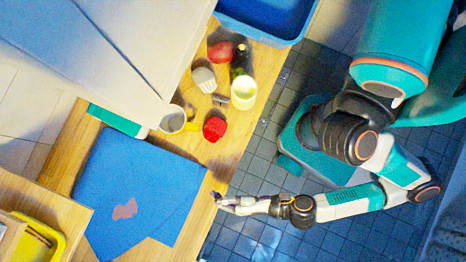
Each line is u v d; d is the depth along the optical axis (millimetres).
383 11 714
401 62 677
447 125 2205
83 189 1241
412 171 994
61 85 725
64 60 419
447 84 744
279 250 2144
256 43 1343
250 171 2193
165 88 859
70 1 386
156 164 1271
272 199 1109
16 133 1092
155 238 1274
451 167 2156
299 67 2253
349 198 1088
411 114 810
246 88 1207
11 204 958
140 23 589
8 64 881
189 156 1305
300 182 2182
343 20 1898
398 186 1041
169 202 1272
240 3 1355
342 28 1978
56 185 1301
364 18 1800
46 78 716
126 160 1279
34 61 428
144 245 1276
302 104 2006
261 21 1347
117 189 1277
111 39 521
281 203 1097
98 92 532
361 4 1702
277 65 1334
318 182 2181
